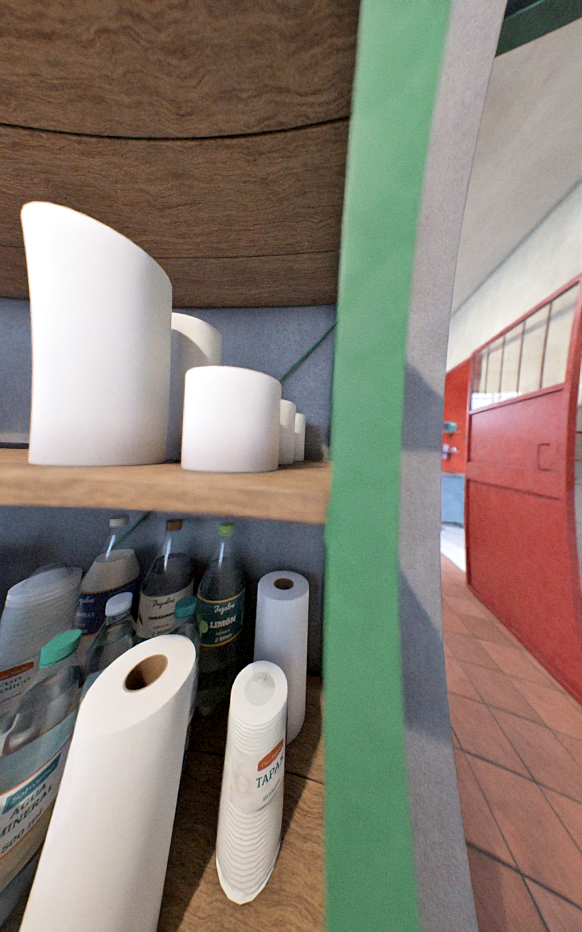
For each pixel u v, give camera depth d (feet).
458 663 4.710
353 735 0.436
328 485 0.548
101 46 0.906
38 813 1.167
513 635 5.624
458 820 1.777
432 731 1.795
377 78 0.455
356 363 0.447
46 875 0.903
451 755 1.781
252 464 0.752
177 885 1.172
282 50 0.854
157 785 0.970
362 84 0.458
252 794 1.131
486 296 7.369
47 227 0.758
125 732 0.899
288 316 1.996
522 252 6.341
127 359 0.806
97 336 0.768
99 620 1.716
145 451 0.857
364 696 0.434
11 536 2.280
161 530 2.106
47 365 0.756
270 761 1.154
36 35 0.925
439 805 1.790
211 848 1.229
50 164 1.217
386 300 0.443
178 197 1.234
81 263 0.762
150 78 0.934
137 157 1.121
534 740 3.841
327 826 0.440
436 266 1.851
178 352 1.198
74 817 0.891
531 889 2.825
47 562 2.233
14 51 0.965
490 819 3.100
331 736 0.440
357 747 0.435
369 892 0.431
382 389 0.440
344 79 0.892
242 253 1.493
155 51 0.889
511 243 6.403
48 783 1.173
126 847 0.924
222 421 0.721
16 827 1.127
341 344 0.452
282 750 1.205
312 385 1.955
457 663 4.706
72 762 0.916
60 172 1.236
